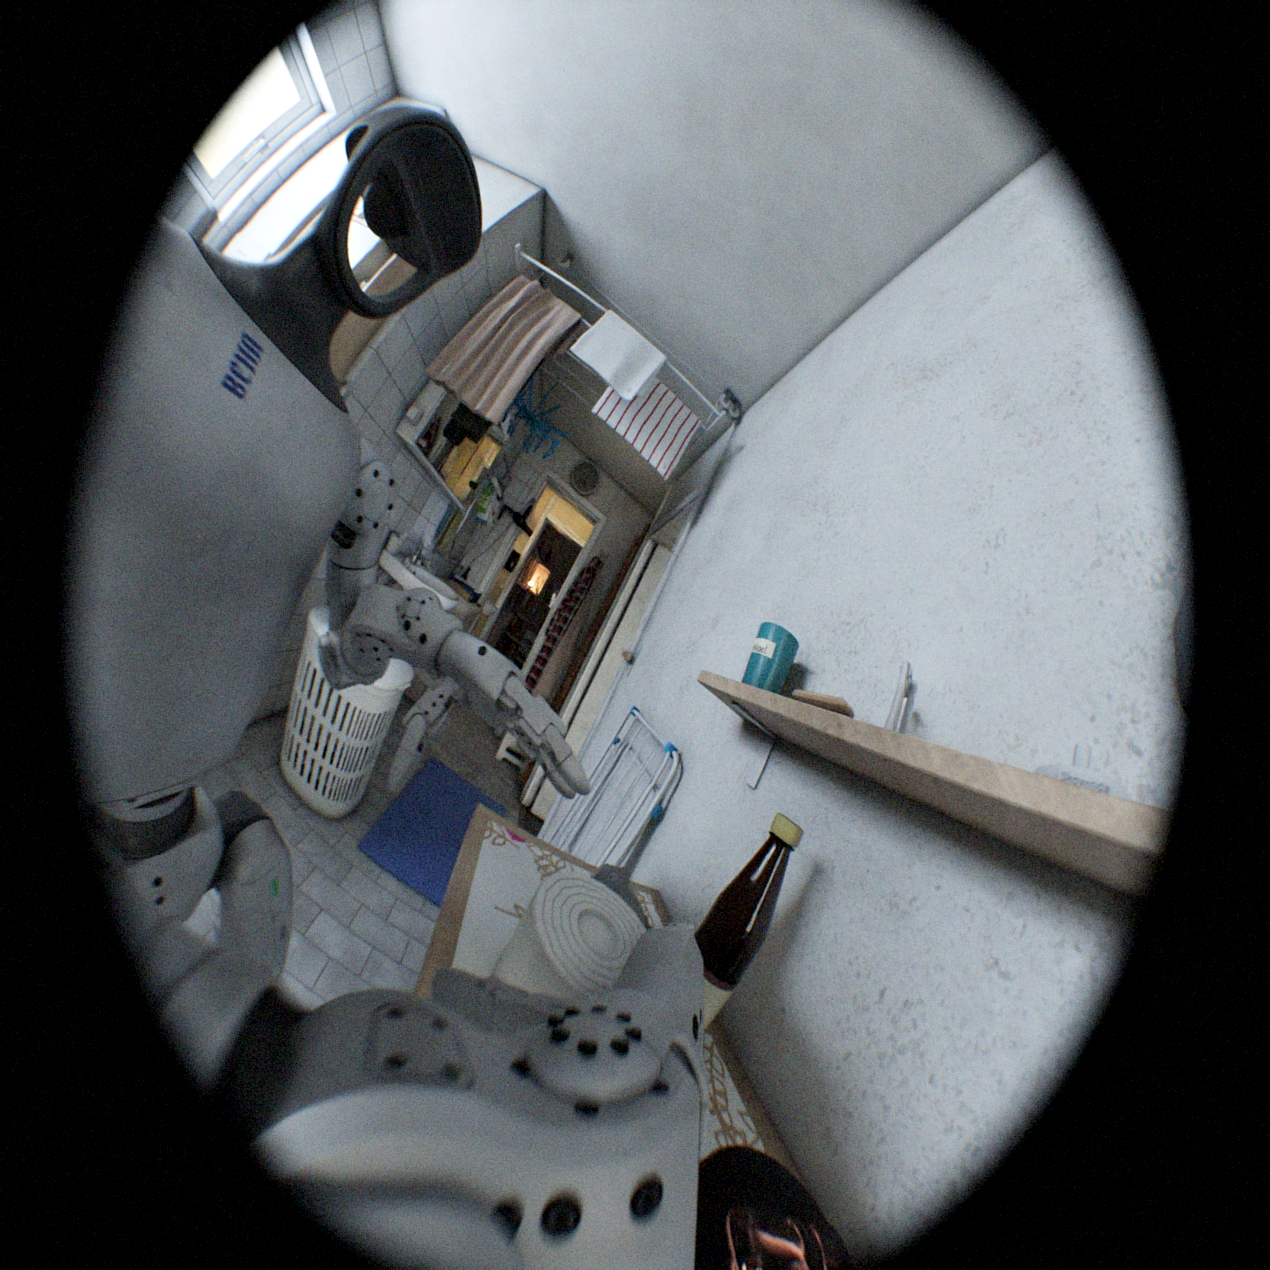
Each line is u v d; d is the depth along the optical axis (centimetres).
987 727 13.8
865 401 46.7
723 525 94.7
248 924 10.5
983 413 19.7
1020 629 12.8
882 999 11.4
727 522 92.7
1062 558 9.6
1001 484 16.7
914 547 27.6
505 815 161.9
